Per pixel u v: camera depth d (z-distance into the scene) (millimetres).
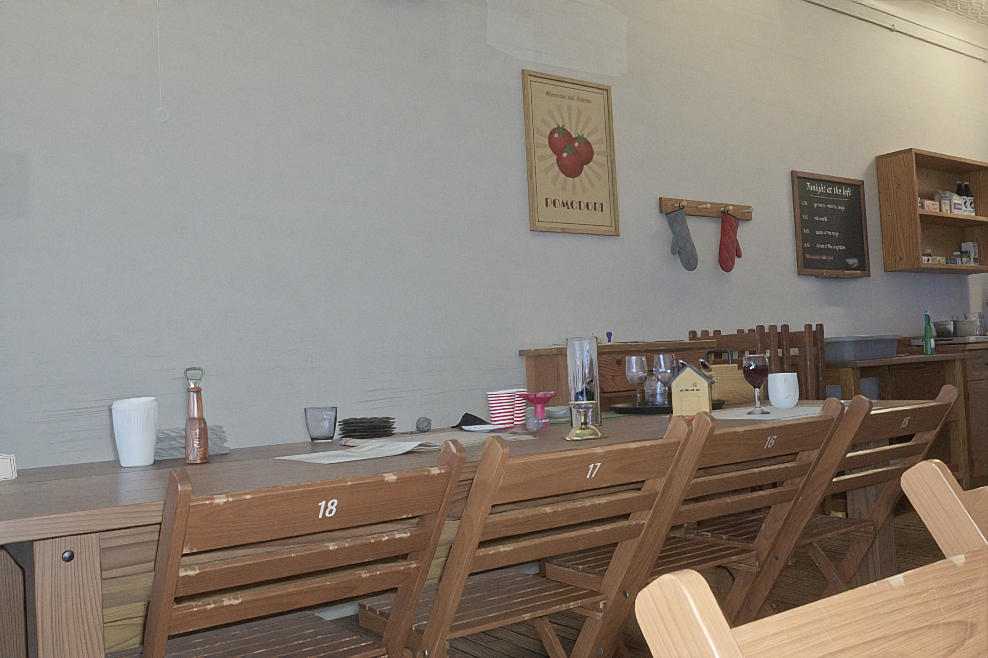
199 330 3128
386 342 3563
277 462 1748
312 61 3449
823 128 5434
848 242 5496
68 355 2873
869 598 555
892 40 5982
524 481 1465
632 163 4442
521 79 4057
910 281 5913
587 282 4214
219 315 3173
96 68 2978
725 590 2945
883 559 2509
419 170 3705
